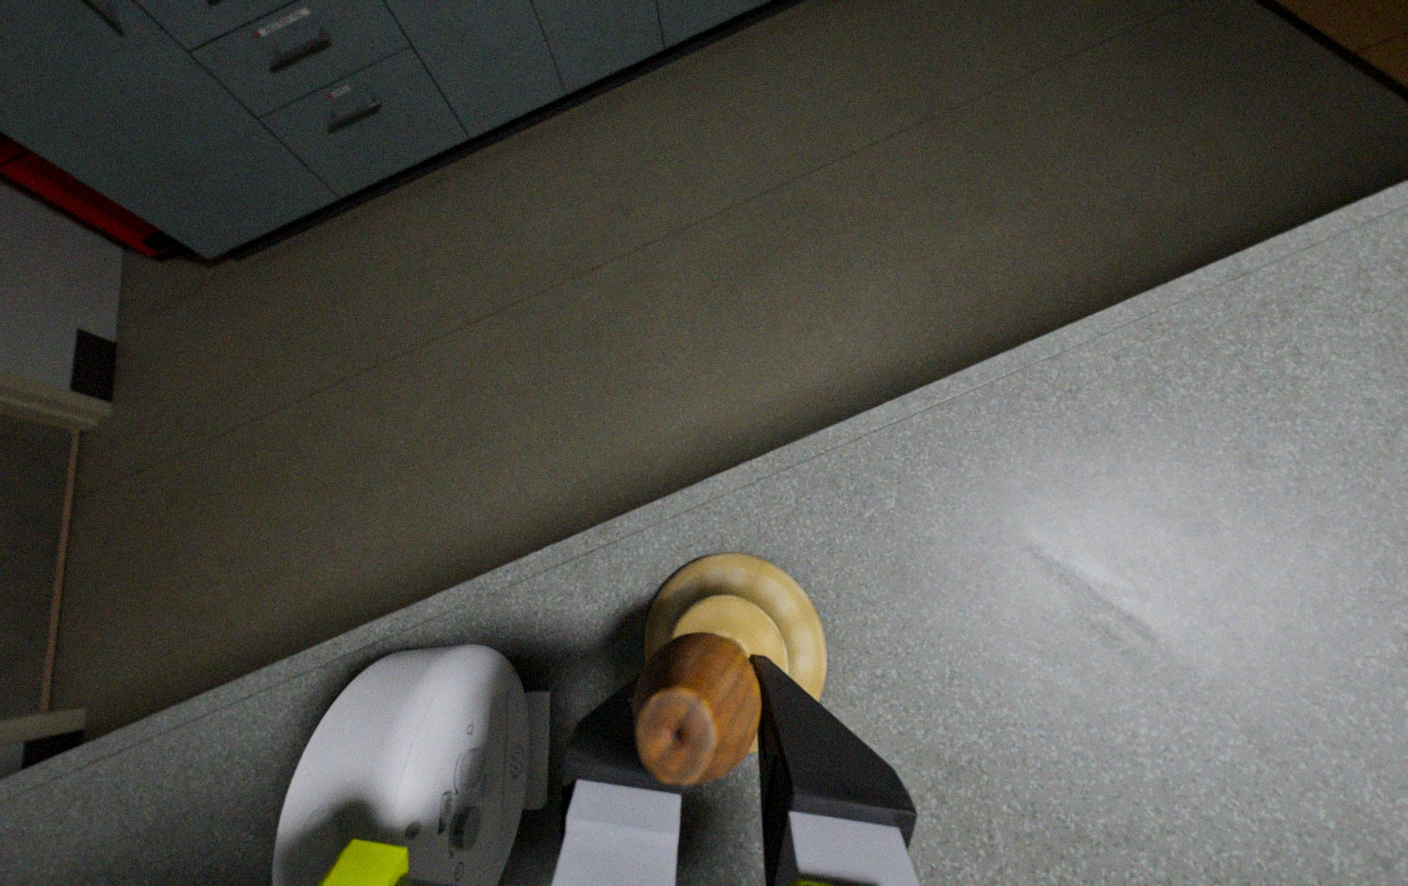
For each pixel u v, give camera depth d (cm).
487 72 143.7
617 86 168.7
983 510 22.0
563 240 150.6
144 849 23.6
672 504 24.6
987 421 23.2
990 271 122.4
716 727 7.3
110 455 154.6
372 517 130.5
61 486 148.3
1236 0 136.0
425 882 9.8
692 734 7.2
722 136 153.1
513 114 156.7
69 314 161.6
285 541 132.8
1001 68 142.6
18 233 157.0
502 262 152.1
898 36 153.9
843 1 163.4
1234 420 21.4
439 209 164.9
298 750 23.9
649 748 7.3
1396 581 18.6
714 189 146.7
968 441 23.1
